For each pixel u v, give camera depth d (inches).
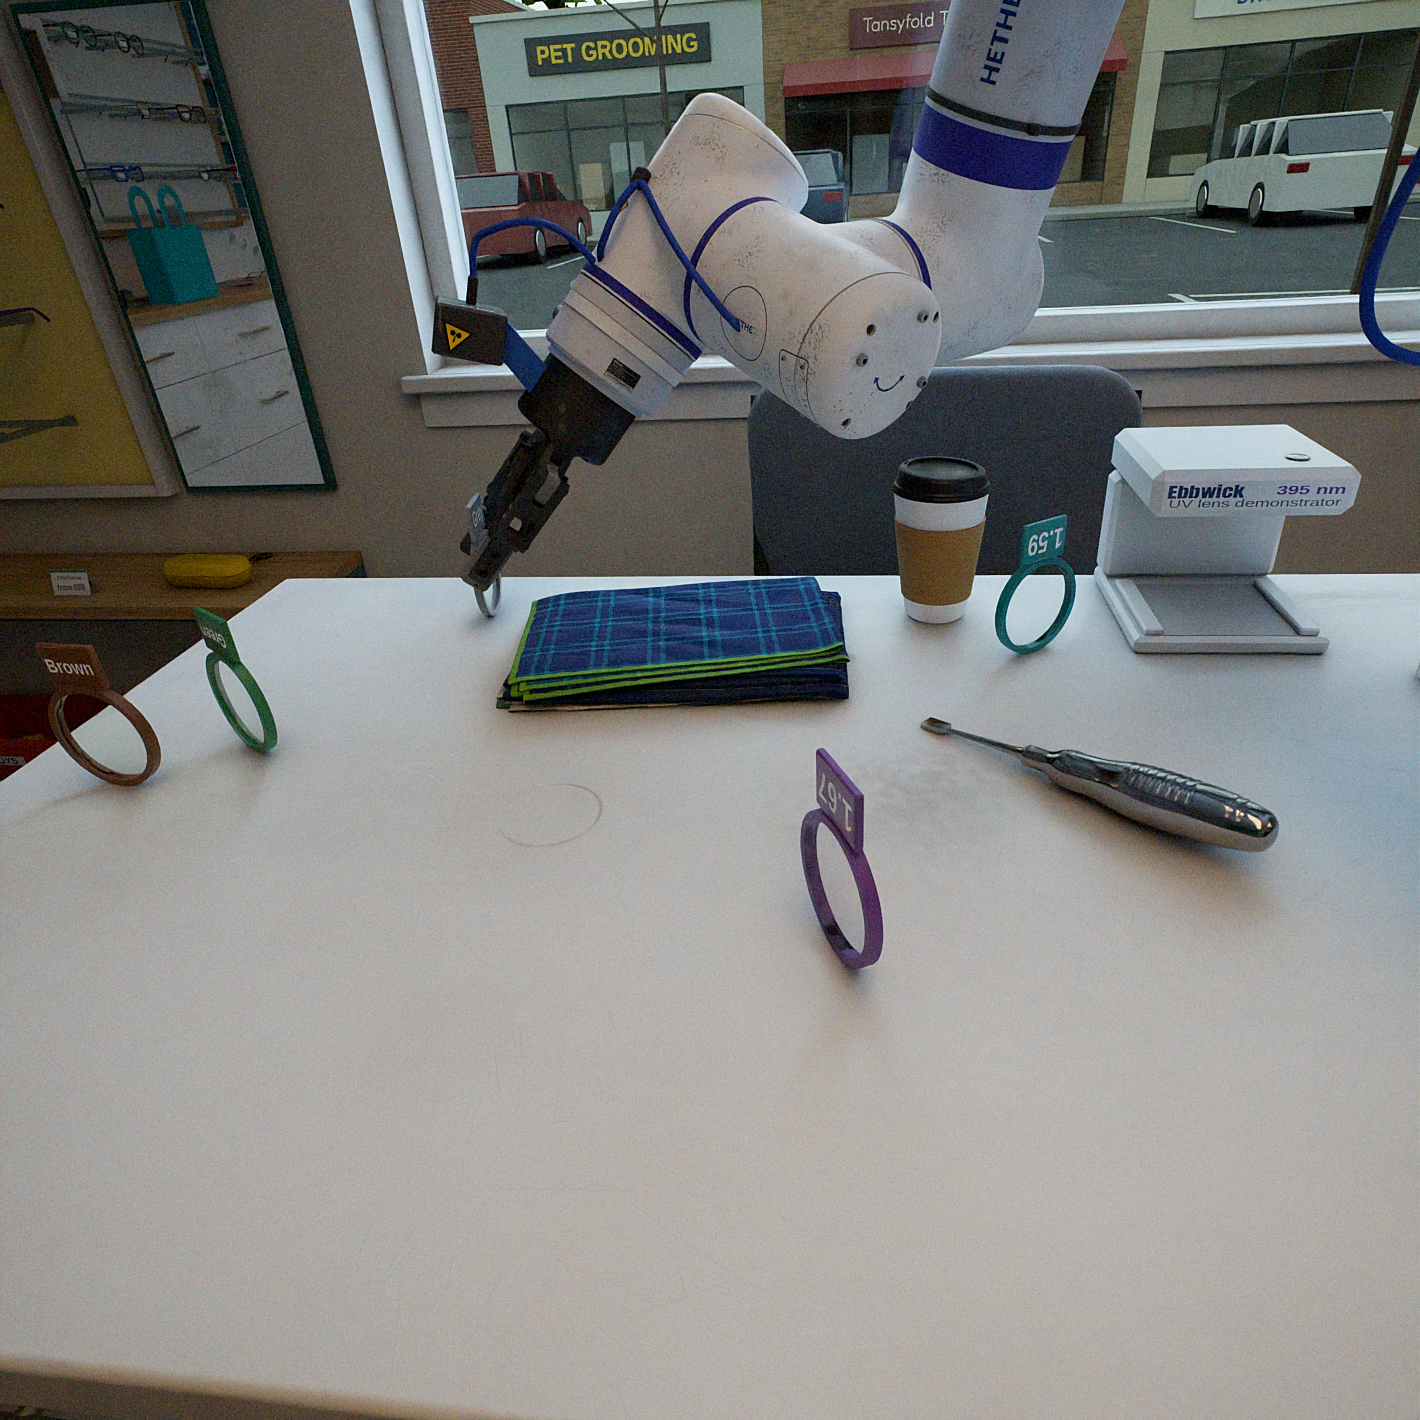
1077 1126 12.34
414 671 25.32
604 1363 10.17
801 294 20.76
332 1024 14.61
